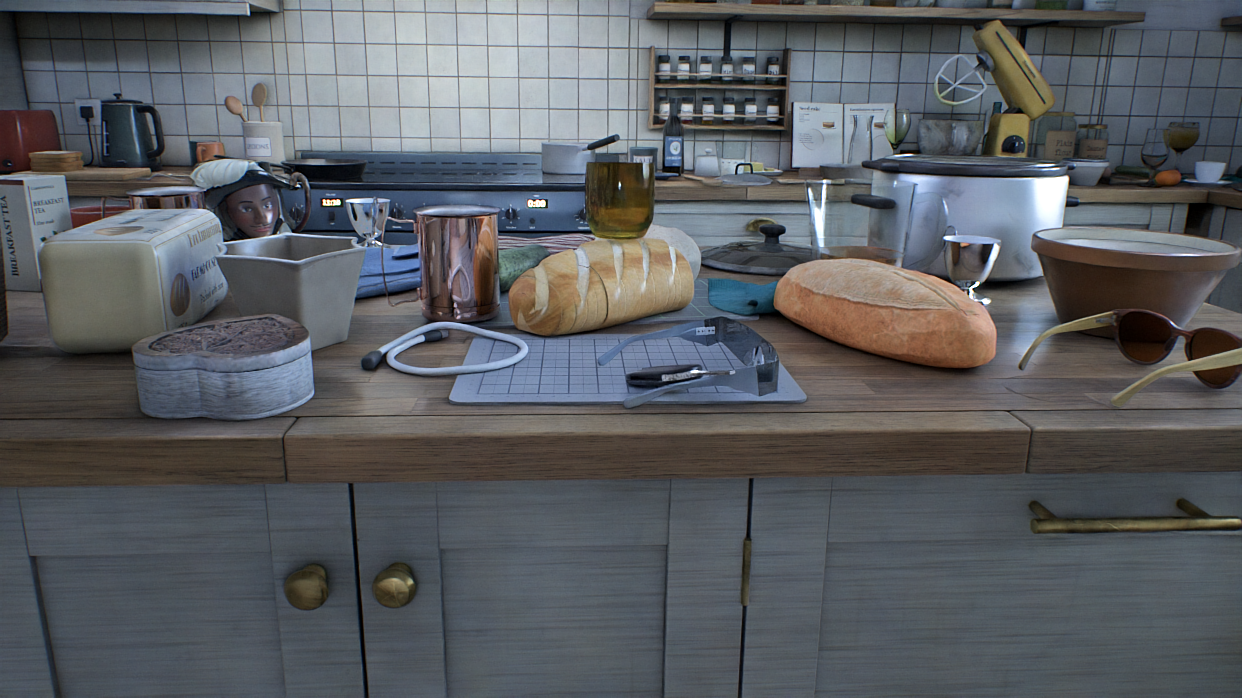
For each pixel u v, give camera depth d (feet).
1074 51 10.475
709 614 2.493
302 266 2.714
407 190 8.541
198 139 10.154
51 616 2.404
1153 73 10.597
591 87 10.259
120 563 2.375
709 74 10.067
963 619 2.577
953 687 2.637
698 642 2.514
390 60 10.052
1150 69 10.583
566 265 3.104
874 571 2.518
